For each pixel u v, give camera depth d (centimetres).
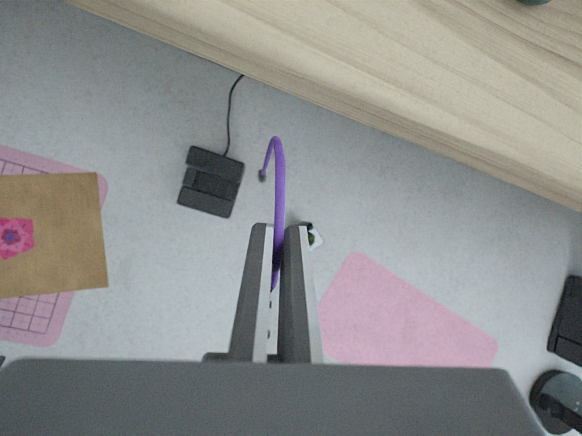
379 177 51.7
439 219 54.6
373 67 13.9
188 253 45.7
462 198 55.4
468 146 16.1
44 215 41.2
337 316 50.9
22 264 40.9
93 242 42.6
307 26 13.2
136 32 42.9
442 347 55.5
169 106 44.2
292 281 7.8
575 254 61.6
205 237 46.1
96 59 42.0
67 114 41.5
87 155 42.3
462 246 55.8
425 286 54.6
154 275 44.8
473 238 56.3
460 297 56.2
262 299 7.1
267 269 8.1
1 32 39.5
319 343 6.2
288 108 47.9
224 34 12.8
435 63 14.6
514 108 15.6
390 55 14.0
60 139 41.5
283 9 12.9
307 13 13.1
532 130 15.9
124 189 43.5
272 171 47.8
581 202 19.3
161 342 45.4
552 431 59.3
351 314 51.4
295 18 13.0
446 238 55.0
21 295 41.0
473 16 14.9
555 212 60.0
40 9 40.3
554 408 56.1
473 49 15.0
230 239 46.9
